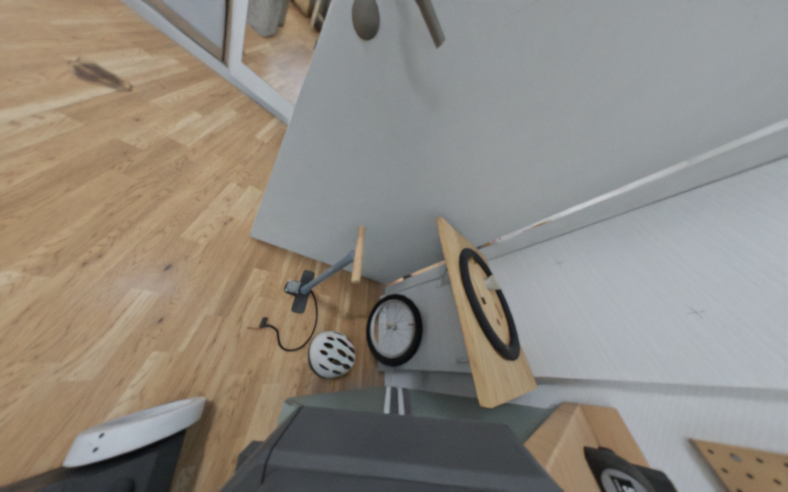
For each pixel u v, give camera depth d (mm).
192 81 983
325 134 456
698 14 296
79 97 648
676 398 398
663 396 410
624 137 459
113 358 479
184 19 949
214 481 505
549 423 327
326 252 959
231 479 51
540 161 515
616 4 288
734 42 322
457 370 708
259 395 641
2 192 470
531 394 569
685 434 377
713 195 433
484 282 596
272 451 52
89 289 498
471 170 541
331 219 733
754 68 350
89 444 339
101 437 345
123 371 481
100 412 437
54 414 402
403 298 1019
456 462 51
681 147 480
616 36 316
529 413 463
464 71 355
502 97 390
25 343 412
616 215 575
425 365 818
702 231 425
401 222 747
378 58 341
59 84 627
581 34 314
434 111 413
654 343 415
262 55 1027
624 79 365
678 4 288
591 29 310
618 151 490
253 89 1159
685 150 487
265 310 764
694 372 368
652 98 391
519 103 399
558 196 625
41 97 586
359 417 68
